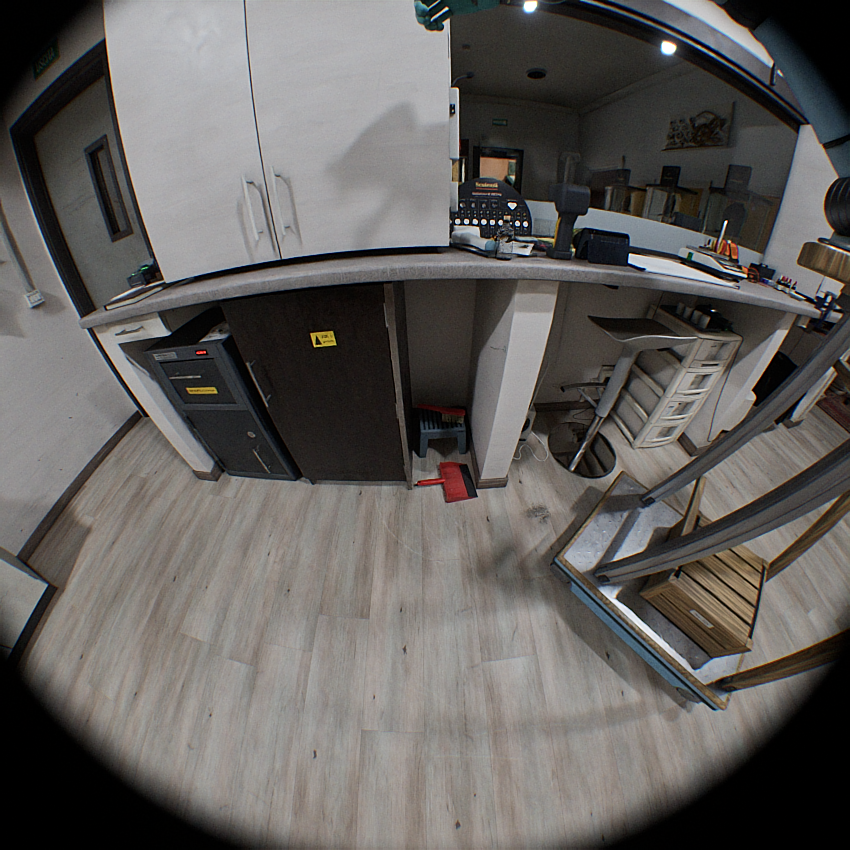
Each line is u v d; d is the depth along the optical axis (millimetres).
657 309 1044
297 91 386
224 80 341
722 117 1172
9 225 488
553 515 1011
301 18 285
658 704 371
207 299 567
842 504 237
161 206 490
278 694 491
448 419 1277
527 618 697
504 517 1029
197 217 526
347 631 684
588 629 629
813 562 465
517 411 869
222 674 502
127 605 585
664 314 1003
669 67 1390
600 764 285
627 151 2598
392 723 457
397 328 739
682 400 1016
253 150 452
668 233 907
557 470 1201
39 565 536
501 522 1011
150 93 311
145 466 1189
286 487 1165
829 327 716
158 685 403
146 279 762
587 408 1472
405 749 395
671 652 410
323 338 696
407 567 878
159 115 352
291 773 305
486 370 987
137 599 619
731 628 323
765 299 541
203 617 642
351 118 435
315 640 650
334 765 343
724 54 357
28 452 678
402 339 913
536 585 787
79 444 1019
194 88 336
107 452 1218
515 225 891
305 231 581
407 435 1004
